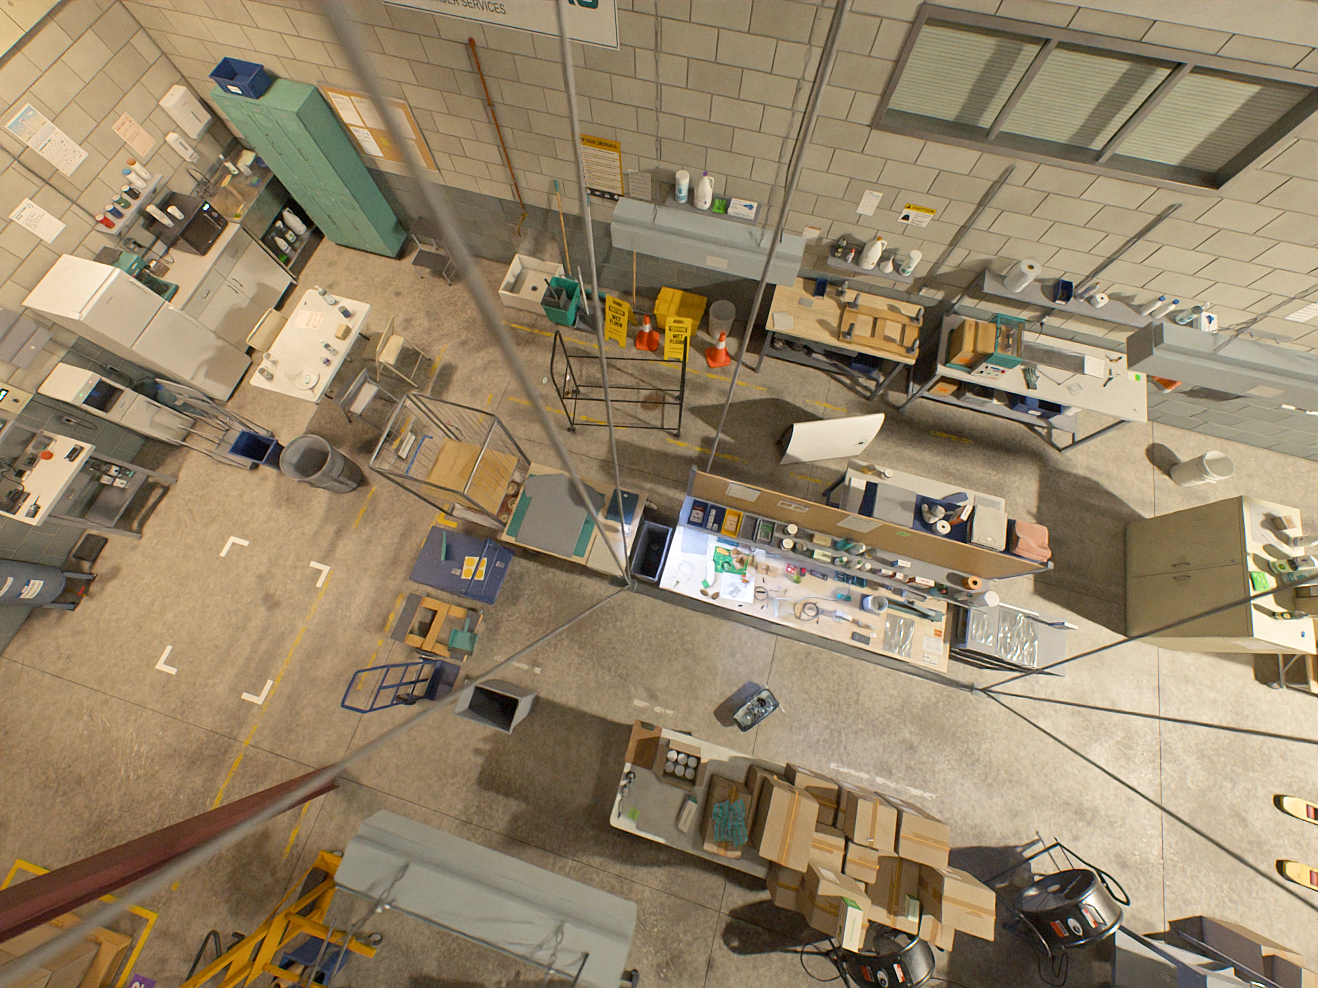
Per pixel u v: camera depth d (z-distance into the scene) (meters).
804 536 3.664
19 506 4.192
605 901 1.311
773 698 4.487
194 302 4.958
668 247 1.992
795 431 4.687
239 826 0.459
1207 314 3.996
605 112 3.942
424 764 4.390
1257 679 4.606
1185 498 5.162
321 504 5.149
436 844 1.324
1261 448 5.338
